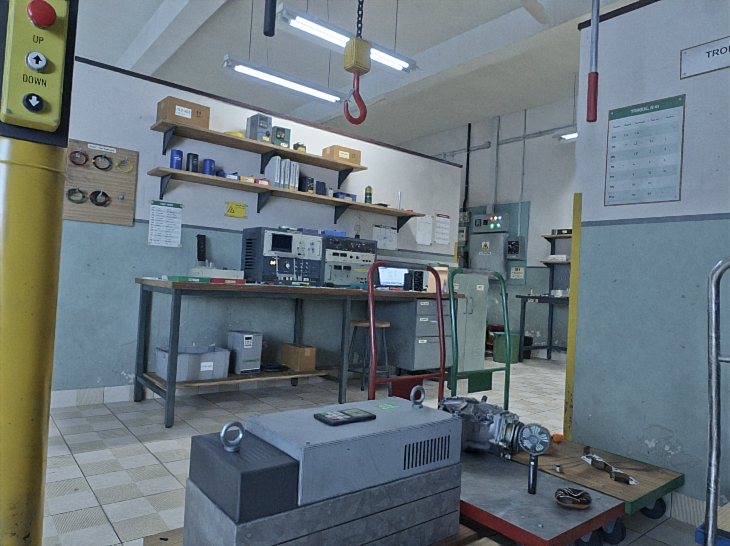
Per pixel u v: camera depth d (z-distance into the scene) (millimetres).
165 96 3368
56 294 915
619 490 1701
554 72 5685
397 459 1291
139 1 4646
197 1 4047
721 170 1884
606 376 2177
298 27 3580
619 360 2138
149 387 3006
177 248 3434
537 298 5758
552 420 3336
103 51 5764
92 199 3057
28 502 863
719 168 1889
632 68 2164
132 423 2772
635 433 2070
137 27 5151
